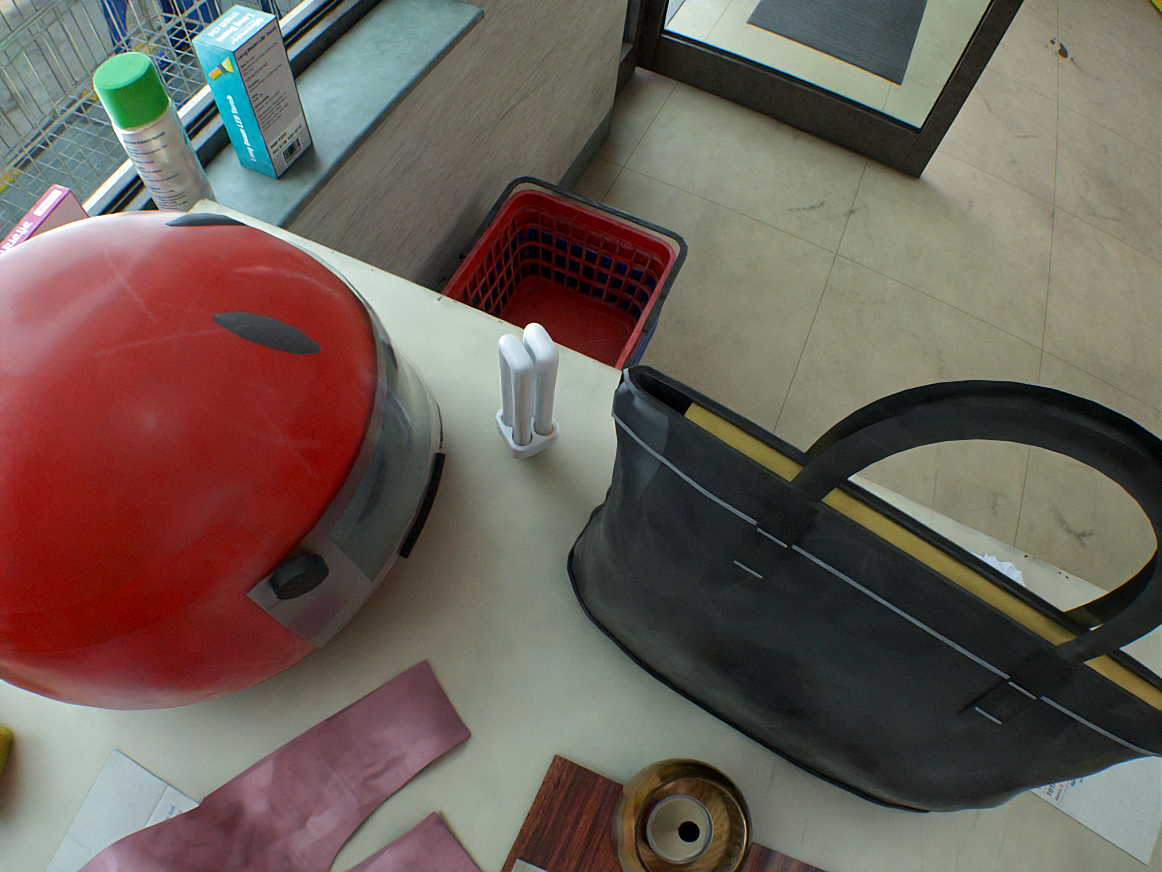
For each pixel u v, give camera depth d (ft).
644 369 0.973
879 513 0.918
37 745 1.285
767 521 0.949
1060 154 6.800
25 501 0.759
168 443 0.828
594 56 4.905
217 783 1.302
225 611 0.951
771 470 0.932
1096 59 7.833
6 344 0.773
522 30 3.640
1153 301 6.018
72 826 1.226
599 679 1.459
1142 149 7.086
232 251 0.964
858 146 6.287
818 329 5.463
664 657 1.300
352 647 1.444
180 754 1.317
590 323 4.557
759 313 5.478
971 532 1.666
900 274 5.792
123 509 0.808
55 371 0.775
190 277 0.890
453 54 3.101
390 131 2.921
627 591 1.219
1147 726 0.832
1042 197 6.447
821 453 0.822
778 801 1.377
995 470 5.061
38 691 0.955
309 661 1.424
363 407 1.073
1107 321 5.830
